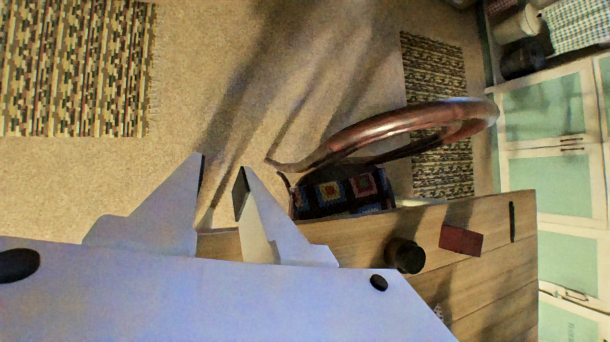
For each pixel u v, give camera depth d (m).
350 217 0.397
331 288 0.060
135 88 0.902
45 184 0.775
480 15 1.785
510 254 0.572
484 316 0.521
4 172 0.730
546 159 1.375
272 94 1.125
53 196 0.782
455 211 0.494
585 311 1.208
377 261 0.411
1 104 0.732
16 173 0.743
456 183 1.570
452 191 1.549
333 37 1.271
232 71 1.060
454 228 0.446
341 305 0.055
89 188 0.828
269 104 1.117
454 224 0.491
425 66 1.523
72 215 0.801
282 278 0.056
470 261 0.508
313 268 0.065
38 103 0.775
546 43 1.719
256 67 1.103
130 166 0.887
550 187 1.356
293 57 1.176
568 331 1.279
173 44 0.969
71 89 0.817
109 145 0.862
